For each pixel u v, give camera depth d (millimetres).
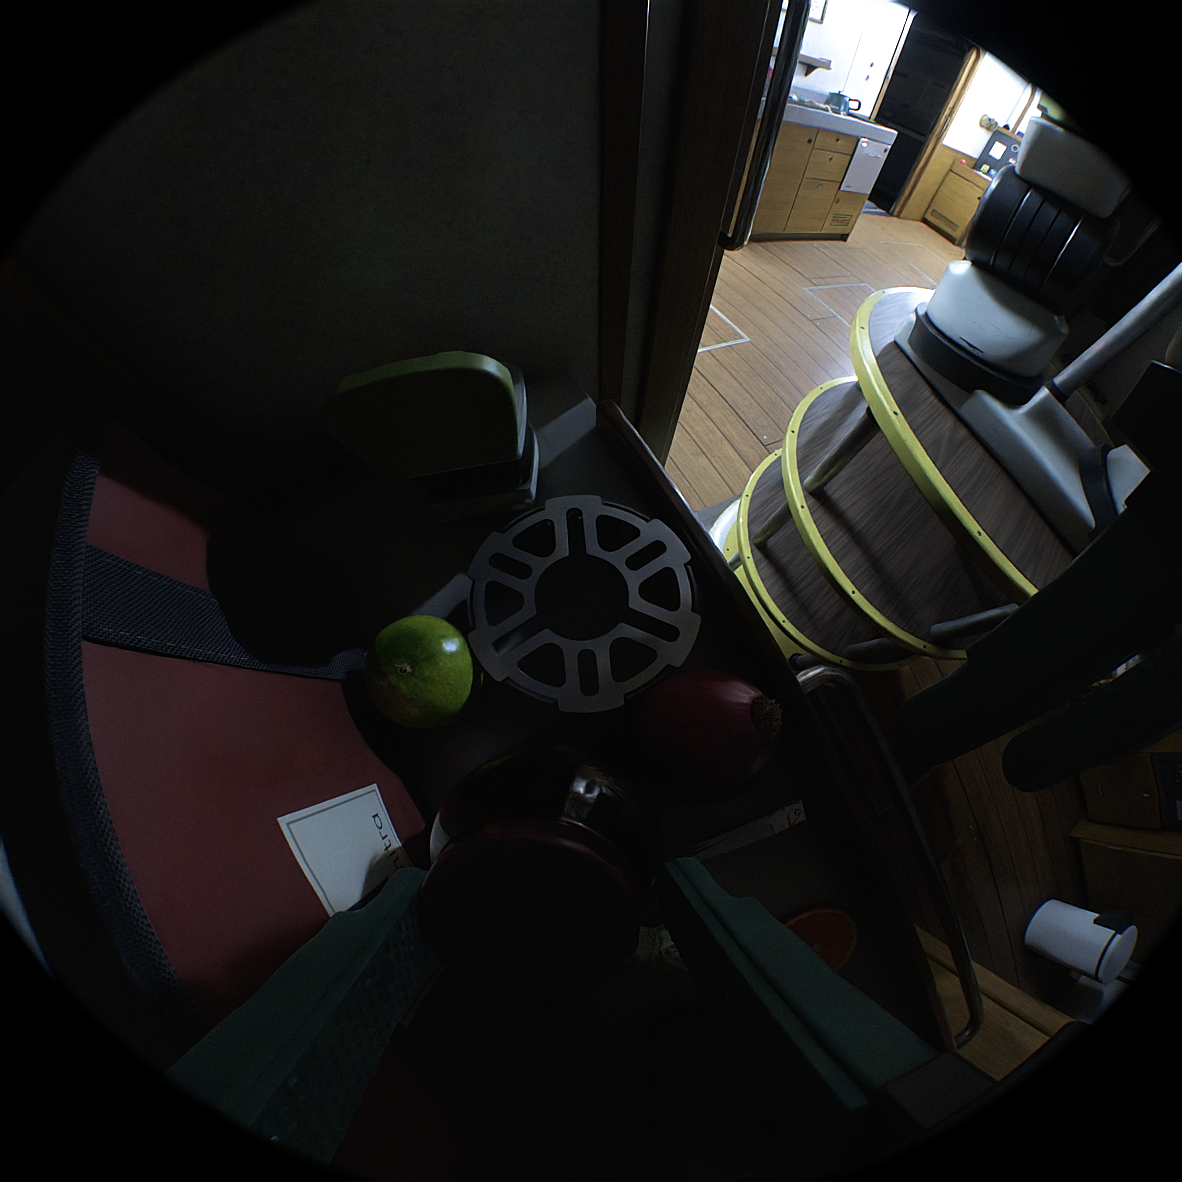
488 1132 54
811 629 707
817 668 251
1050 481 253
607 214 200
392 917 65
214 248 112
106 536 76
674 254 245
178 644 95
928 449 301
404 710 187
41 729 120
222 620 122
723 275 1706
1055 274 149
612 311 290
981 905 809
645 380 390
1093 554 52
